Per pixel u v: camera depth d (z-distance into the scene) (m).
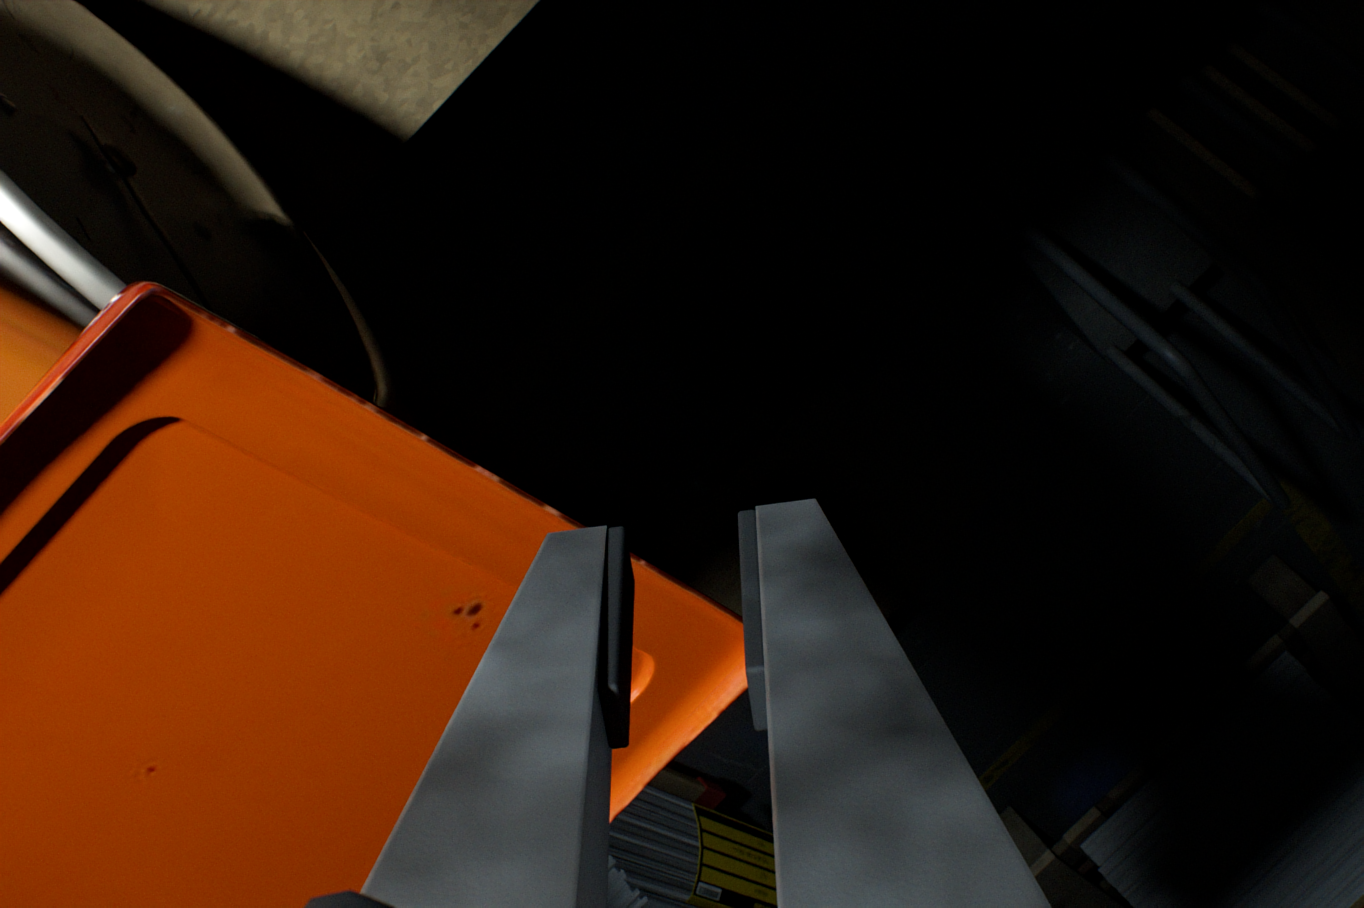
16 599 0.383
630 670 0.229
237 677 0.431
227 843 0.464
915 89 2.316
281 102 0.686
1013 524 3.044
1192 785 3.511
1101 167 2.422
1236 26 2.397
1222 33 2.332
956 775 0.190
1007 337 2.728
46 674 0.399
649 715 0.523
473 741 0.207
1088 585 3.298
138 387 0.364
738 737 2.984
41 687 0.401
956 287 2.595
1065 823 3.841
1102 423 3.005
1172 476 3.227
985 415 2.817
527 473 2.355
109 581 0.393
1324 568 3.775
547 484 2.388
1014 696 3.396
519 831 0.192
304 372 0.377
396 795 0.488
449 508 0.431
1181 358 2.160
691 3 2.048
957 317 2.636
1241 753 3.496
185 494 0.390
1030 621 3.264
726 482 2.354
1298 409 3.324
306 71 0.684
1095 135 2.376
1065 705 3.524
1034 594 3.215
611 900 2.308
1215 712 3.519
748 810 3.135
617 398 2.362
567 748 0.203
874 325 2.548
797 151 2.271
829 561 0.228
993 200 2.305
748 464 2.355
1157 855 3.494
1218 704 3.505
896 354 2.612
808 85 2.213
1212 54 2.389
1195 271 2.682
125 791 0.433
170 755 0.434
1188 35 2.356
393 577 0.439
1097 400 2.957
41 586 0.384
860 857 0.181
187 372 0.368
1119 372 2.943
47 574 0.383
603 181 2.133
